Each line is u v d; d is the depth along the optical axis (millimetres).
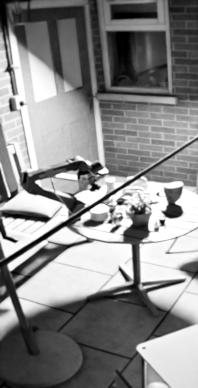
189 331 1272
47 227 2706
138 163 4134
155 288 2697
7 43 2706
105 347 2249
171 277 2717
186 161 3890
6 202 3204
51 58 3208
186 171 3952
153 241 2024
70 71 3468
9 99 2928
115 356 2181
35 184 2004
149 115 3774
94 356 2189
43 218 2815
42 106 3265
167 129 3781
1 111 2896
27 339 2026
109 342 2283
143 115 3801
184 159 3887
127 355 2183
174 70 3412
